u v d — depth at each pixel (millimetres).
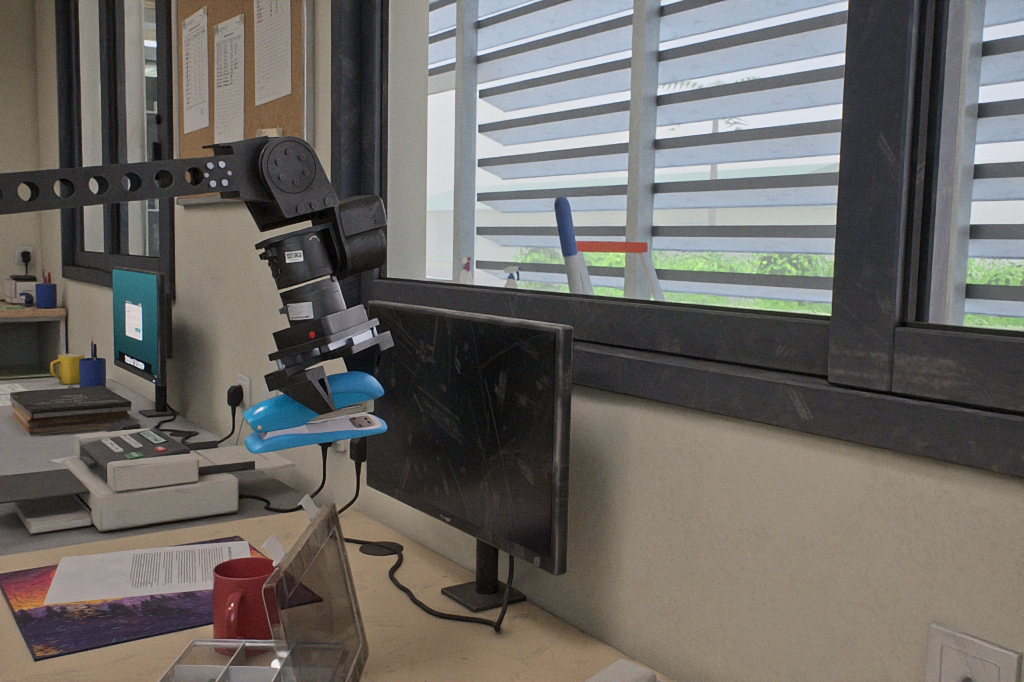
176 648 1195
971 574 853
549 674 1142
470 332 1267
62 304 4204
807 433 991
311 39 1948
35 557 1520
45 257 4494
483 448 1251
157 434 1954
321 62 1927
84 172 803
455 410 1305
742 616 1073
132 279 2689
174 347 2841
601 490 1264
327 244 954
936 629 873
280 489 2035
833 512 969
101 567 1469
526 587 1412
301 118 1983
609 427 1246
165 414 2724
